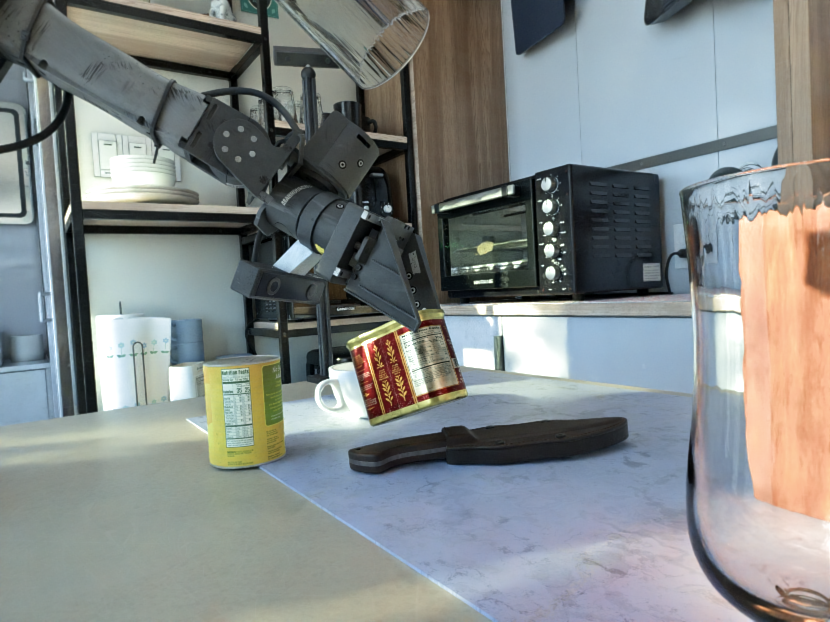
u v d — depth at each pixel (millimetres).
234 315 1735
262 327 1680
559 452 507
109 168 1535
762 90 1276
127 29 1408
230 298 1728
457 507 419
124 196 1337
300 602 305
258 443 551
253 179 523
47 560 373
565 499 422
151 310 1602
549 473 482
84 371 1246
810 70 702
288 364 1513
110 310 1544
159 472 556
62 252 1479
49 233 1464
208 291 1691
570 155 1730
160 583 334
